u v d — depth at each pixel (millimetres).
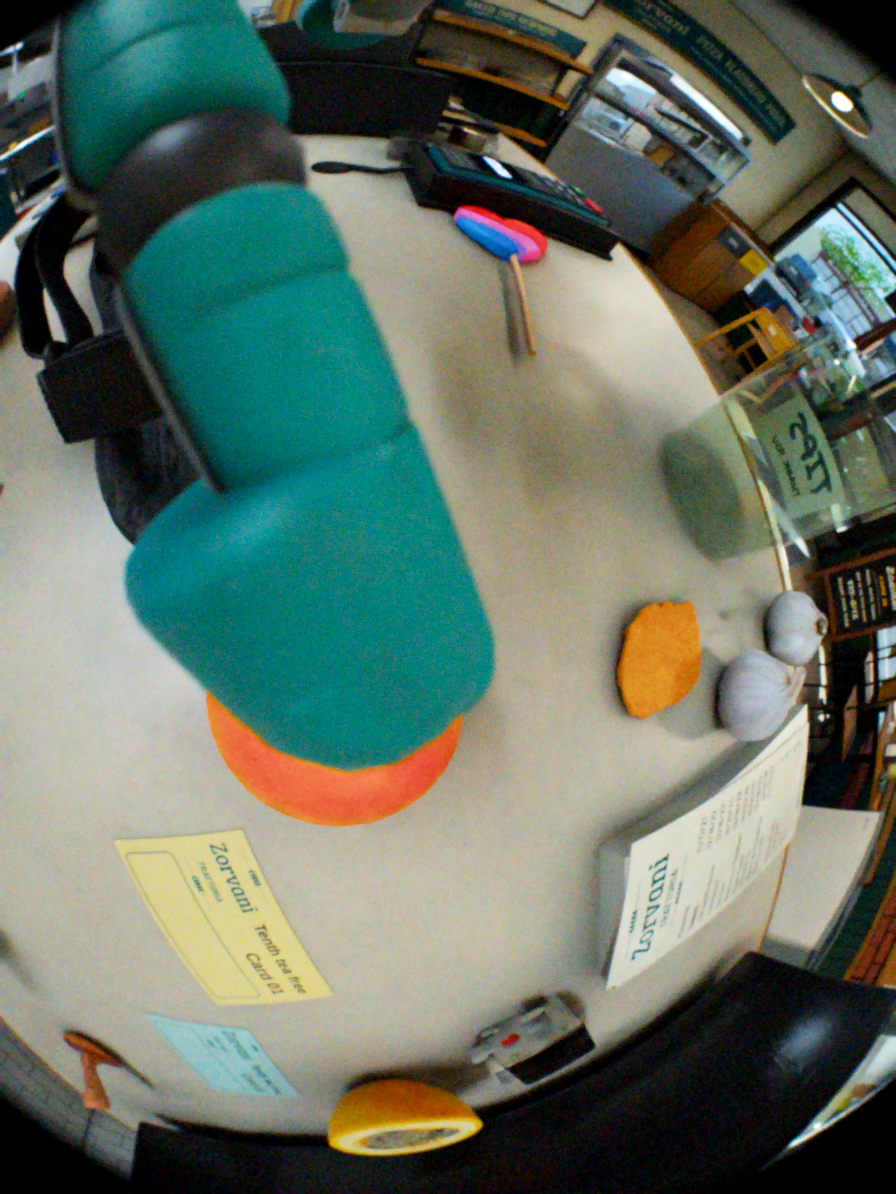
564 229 219
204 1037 53
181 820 90
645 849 115
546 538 151
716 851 127
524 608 141
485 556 141
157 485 88
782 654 172
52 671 84
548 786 129
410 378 149
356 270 156
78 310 60
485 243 188
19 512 88
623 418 185
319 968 87
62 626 89
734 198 1359
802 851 893
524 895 116
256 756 61
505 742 128
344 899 99
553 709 136
